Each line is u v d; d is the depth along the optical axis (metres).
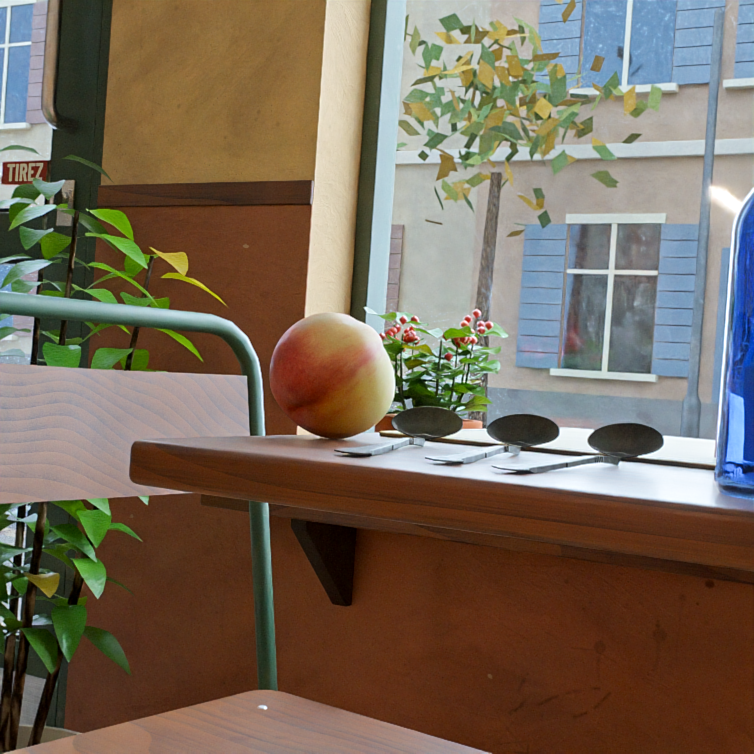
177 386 1.191
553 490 0.522
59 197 1.883
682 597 1.371
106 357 1.422
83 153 1.890
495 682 1.483
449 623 1.516
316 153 1.637
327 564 1.516
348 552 1.562
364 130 1.739
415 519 0.555
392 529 1.376
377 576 1.570
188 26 1.753
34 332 1.621
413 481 0.555
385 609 1.562
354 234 1.743
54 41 1.843
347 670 1.588
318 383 0.722
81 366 1.874
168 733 1.038
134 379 1.151
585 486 0.534
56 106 1.921
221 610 1.693
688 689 1.365
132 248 1.331
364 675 1.575
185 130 1.751
